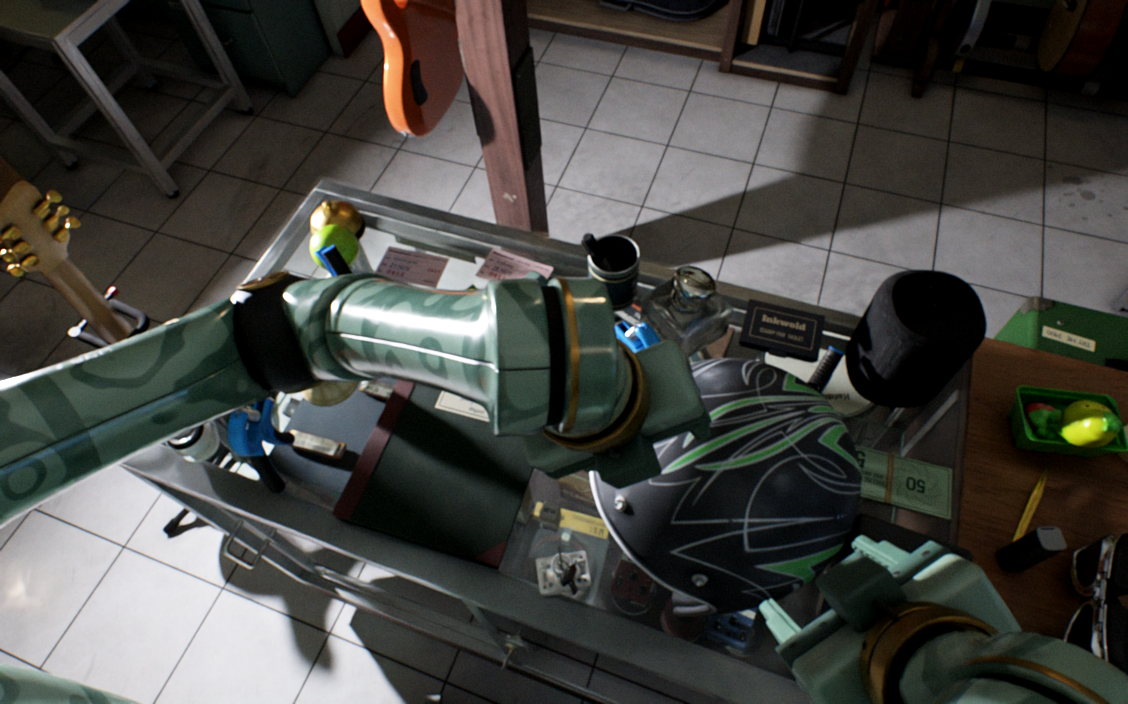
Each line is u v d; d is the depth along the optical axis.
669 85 2.643
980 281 2.096
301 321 0.478
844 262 2.160
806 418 0.649
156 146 2.603
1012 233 2.187
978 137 2.416
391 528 0.837
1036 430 0.841
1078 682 0.256
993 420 0.898
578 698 1.477
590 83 2.672
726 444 0.616
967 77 2.583
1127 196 2.243
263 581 1.727
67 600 1.727
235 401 0.502
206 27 2.374
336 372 0.486
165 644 1.660
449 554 0.839
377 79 2.748
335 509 0.853
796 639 0.396
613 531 0.652
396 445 0.895
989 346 0.956
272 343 0.505
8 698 0.422
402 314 0.405
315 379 0.527
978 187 2.295
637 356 0.426
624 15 2.724
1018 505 0.838
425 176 2.450
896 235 2.206
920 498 0.843
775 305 0.989
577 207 2.336
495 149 1.676
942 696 0.277
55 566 1.774
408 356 0.395
